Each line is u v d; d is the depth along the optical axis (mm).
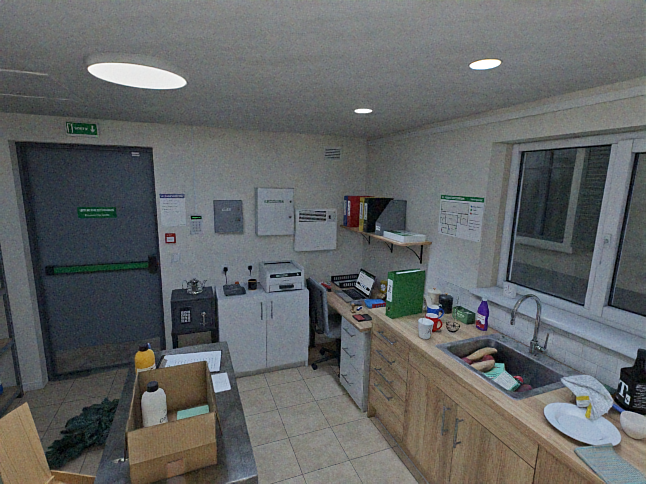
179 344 3336
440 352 1893
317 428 2559
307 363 3398
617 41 1092
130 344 3342
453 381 1762
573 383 1470
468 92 1742
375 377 2535
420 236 2730
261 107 2204
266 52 1246
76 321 3141
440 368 1791
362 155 3671
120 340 3304
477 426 1623
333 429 2552
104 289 3176
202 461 1139
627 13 914
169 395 1404
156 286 3333
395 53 1231
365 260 3817
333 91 1774
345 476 2149
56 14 983
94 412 2504
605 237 1720
